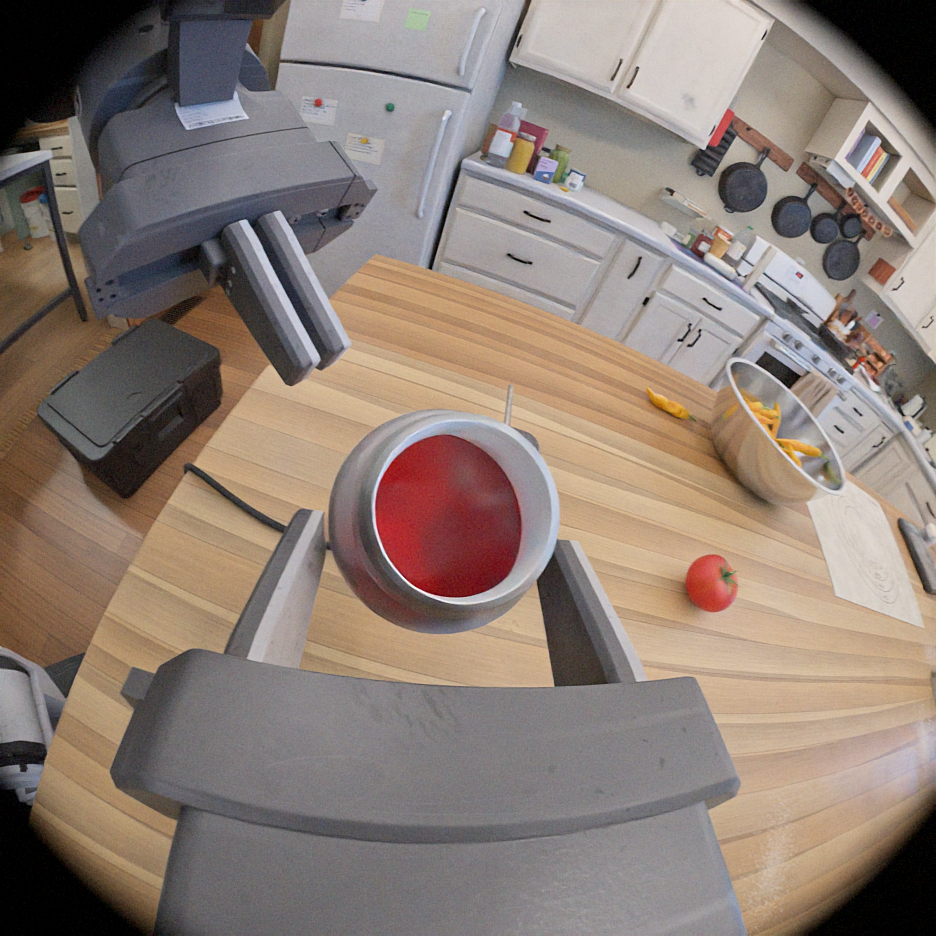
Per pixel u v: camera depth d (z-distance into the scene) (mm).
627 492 418
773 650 346
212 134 93
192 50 66
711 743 52
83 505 947
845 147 982
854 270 1582
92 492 984
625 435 479
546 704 56
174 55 66
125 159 74
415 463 146
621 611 326
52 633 700
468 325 519
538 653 283
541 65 1131
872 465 1922
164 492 1093
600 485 411
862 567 508
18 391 1031
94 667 171
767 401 578
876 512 673
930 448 1651
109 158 74
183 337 1175
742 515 465
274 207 116
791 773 257
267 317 118
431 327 491
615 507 399
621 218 1408
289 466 313
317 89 980
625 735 53
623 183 1701
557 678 100
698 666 311
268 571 83
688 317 1621
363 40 839
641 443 480
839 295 1746
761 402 582
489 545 148
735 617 358
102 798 125
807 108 1071
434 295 544
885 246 1358
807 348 1530
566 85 1360
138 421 925
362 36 827
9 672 261
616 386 543
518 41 1062
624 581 346
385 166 1215
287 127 113
